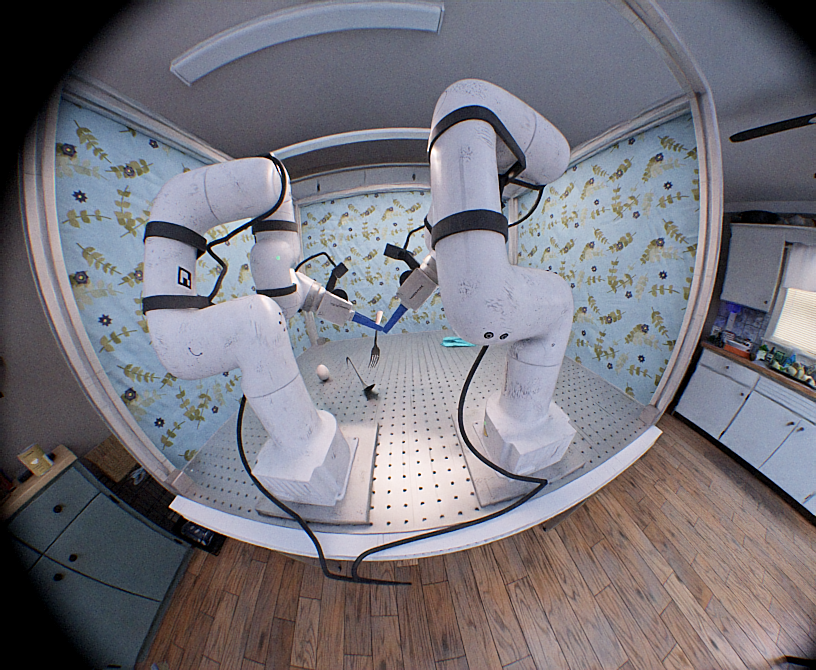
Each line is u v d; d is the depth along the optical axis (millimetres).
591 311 500
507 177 146
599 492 765
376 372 574
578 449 268
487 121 69
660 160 134
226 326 102
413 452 296
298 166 844
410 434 336
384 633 245
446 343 788
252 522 125
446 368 592
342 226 683
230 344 107
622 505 633
